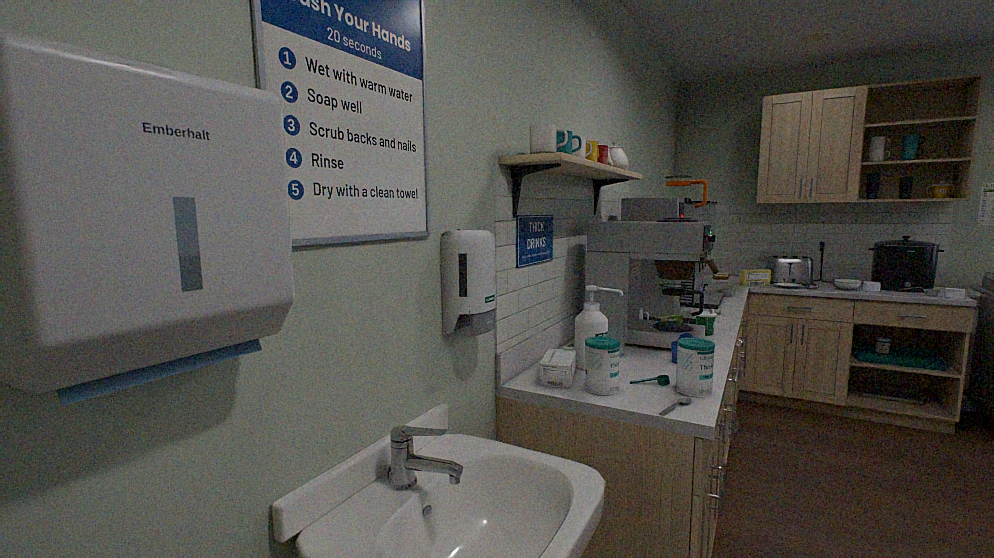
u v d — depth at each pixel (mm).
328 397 921
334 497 912
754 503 2311
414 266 1124
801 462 2681
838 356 3178
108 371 523
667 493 1280
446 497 1039
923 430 3054
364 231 971
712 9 2529
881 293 3071
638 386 1483
